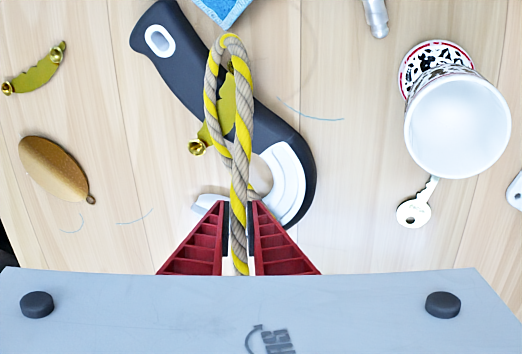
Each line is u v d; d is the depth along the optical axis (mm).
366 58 247
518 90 239
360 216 306
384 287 77
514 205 275
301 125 276
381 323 67
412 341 62
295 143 273
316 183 292
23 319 62
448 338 63
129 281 76
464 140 220
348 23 238
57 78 283
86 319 65
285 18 242
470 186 280
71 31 263
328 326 66
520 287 320
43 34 266
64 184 328
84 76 280
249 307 71
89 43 266
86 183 325
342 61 251
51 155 314
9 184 345
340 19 238
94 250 368
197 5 238
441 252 312
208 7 236
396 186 289
